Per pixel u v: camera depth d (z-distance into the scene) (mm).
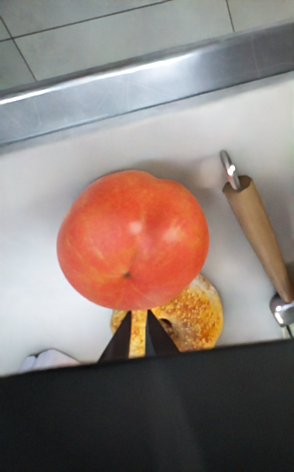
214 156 224
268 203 250
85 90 217
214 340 274
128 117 215
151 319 136
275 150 230
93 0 887
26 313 259
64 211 223
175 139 213
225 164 201
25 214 219
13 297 250
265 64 229
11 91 215
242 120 215
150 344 125
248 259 273
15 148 207
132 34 942
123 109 227
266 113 215
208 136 216
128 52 962
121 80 218
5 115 216
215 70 225
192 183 230
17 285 245
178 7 930
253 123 217
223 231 255
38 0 866
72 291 257
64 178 212
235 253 268
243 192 214
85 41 930
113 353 114
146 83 222
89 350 292
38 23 890
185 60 219
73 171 211
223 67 225
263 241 238
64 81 214
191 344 262
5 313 256
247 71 230
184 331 256
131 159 214
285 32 222
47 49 923
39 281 247
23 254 234
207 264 268
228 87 228
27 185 210
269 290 296
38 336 273
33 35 901
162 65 218
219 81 229
